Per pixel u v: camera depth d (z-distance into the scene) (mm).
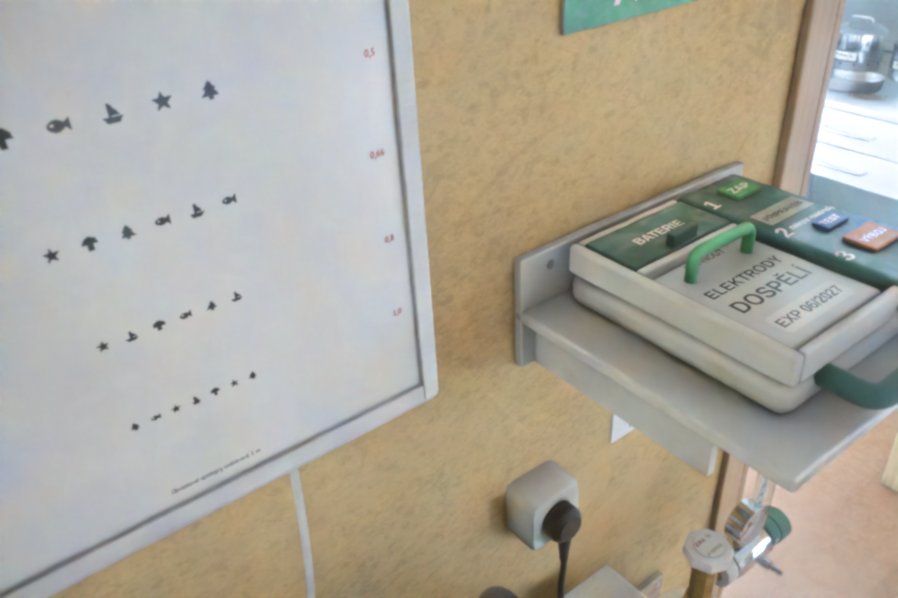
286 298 439
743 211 674
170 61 349
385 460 652
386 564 711
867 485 2119
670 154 721
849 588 1850
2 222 333
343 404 499
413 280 489
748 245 623
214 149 378
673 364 592
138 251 375
